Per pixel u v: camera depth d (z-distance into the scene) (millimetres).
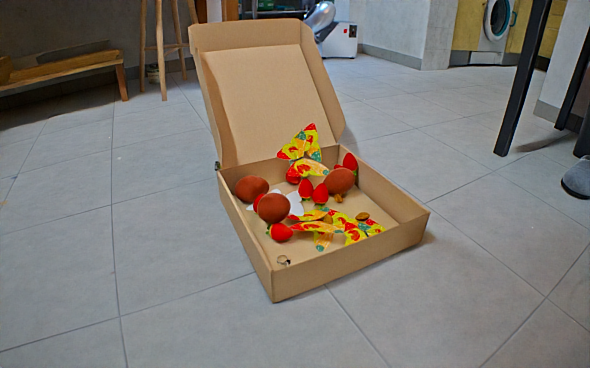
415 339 412
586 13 975
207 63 723
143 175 789
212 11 1726
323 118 785
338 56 2094
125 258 539
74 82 1525
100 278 494
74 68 1133
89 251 547
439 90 1536
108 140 979
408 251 568
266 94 751
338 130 754
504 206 683
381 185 662
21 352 355
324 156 780
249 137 709
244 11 3814
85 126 1098
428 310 454
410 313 452
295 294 485
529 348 376
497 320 425
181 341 408
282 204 559
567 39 1075
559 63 1139
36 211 643
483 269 520
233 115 710
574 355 356
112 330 410
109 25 1482
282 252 566
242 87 736
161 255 552
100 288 475
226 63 739
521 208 675
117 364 365
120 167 824
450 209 677
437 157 891
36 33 1299
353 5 2138
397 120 1133
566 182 737
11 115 1291
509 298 459
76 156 884
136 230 607
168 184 754
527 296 458
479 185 763
